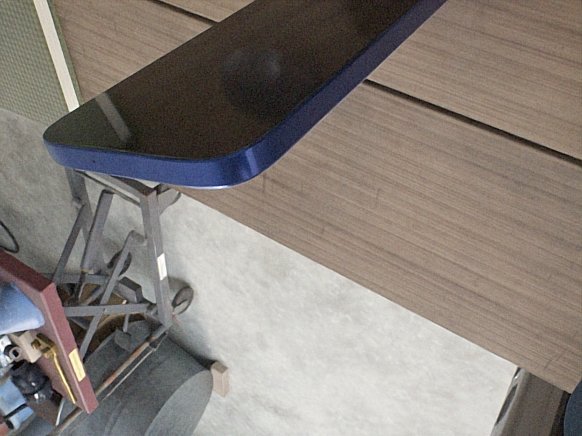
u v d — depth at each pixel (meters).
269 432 2.860
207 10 0.316
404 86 0.277
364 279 0.380
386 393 2.062
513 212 0.285
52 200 2.625
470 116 0.267
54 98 0.425
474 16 0.239
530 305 0.315
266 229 0.406
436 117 0.277
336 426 2.427
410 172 0.306
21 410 3.237
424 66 0.265
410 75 0.271
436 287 0.347
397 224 0.334
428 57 0.261
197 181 0.128
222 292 2.275
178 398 2.454
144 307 2.215
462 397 1.832
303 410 2.507
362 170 0.323
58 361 1.776
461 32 0.246
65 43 0.403
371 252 0.360
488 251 0.309
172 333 2.783
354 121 0.306
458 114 0.273
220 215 1.964
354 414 2.281
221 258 2.126
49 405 2.779
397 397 2.038
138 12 0.346
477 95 0.259
